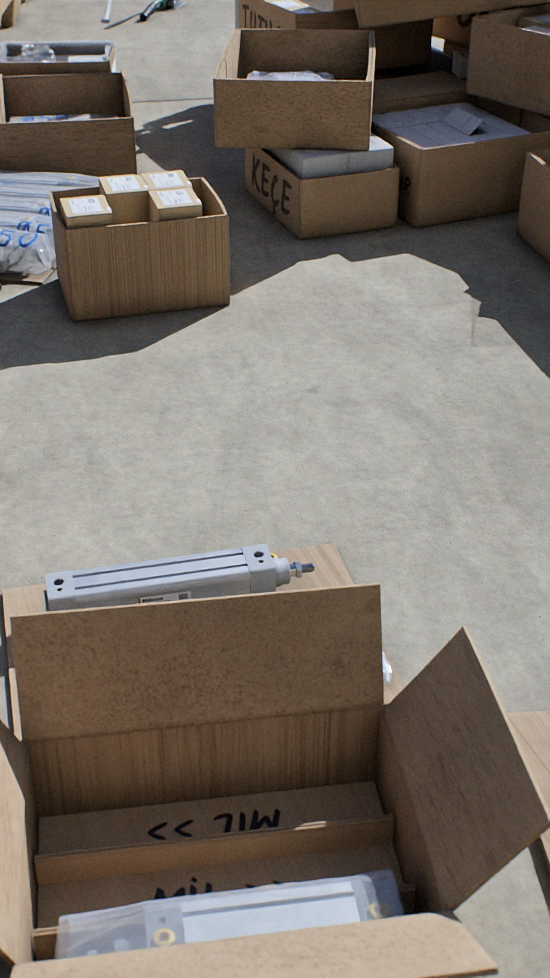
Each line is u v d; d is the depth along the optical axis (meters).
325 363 1.989
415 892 1.066
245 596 1.113
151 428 1.810
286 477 1.696
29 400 1.881
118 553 1.544
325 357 2.008
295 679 1.136
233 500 1.647
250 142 2.410
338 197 2.419
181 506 1.634
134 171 2.673
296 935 0.926
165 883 1.100
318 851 1.131
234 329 2.096
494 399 1.888
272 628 1.123
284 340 2.061
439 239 2.451
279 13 2.914
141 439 1.782
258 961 0.880
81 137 2.612
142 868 1.107
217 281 2.146
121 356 2.008
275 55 2.726
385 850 1.133
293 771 1.185
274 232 2.481
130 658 1.110
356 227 2.471
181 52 3.754
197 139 3.007
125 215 2.145
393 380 1.940
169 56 3.711
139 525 1.596
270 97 2.356
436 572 1.512
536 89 2.575
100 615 1.098
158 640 1.110
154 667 1.115
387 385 1.926
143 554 1.542
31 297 2.206
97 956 0.916
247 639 1.121
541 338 2.070
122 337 2.068
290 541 1.567
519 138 2.489
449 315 2.147
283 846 1.119
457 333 2.085
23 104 2.951
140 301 2.126
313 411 1.854
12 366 1.977
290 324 2.114
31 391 1.906
